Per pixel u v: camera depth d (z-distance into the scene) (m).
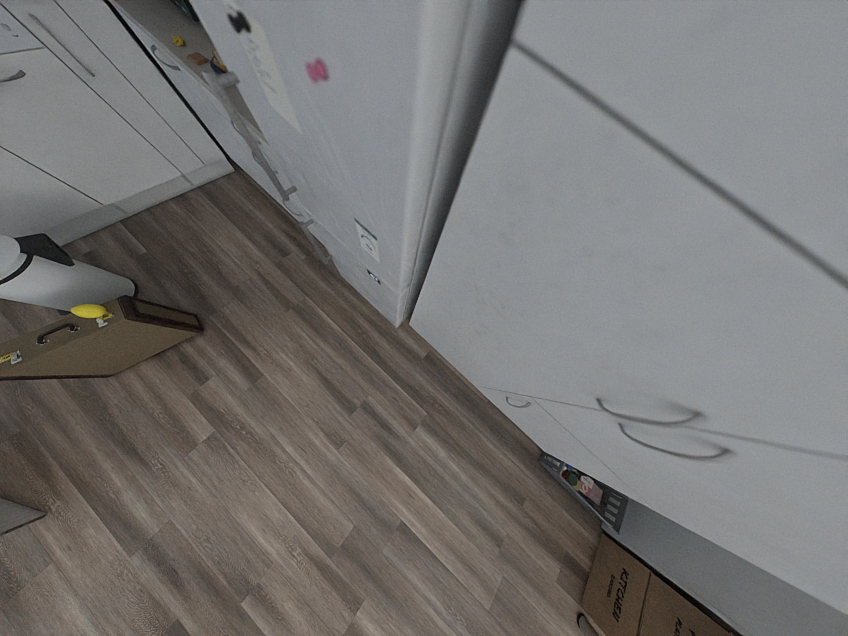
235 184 1.602
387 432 1.247
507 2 0.218
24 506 0.892
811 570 0.395
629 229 0.220
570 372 0.479
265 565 0.972
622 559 1.147
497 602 1.087
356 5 0.194
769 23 0.114
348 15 0.205
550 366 0.520
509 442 1.362
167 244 1.360
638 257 0.232
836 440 0.226
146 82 1.058
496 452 1.327
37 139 0.947
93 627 0.827
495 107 0.225
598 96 0.172
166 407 1.090
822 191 0.137
